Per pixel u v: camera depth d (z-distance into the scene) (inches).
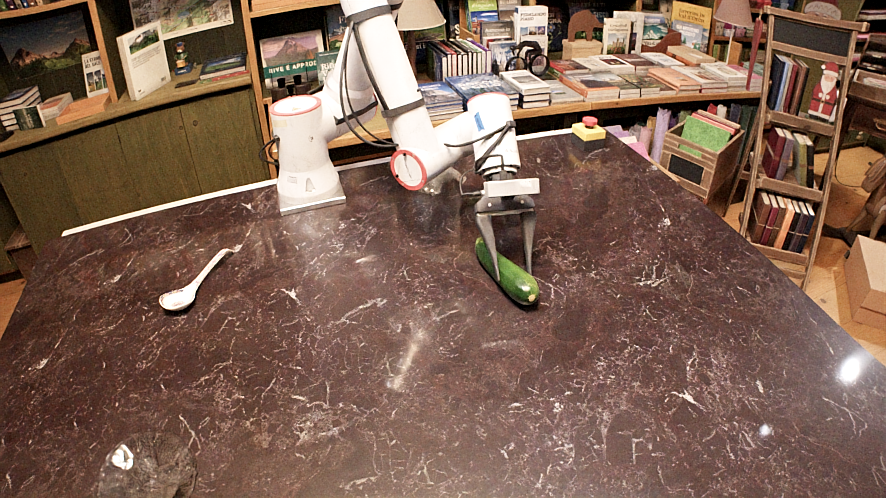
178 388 29.79
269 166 95.59
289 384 30.30
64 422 26.84
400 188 48.34
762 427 25.74
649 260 38.80
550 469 25.29
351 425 27.94
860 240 78.12
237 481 24.79
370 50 32.99
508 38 89.14
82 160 78.02
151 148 82.12
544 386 29.75
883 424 24.56
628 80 86.69
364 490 24.66
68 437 25.96
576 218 43.65
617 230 42.11
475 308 35.29
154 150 82.54
